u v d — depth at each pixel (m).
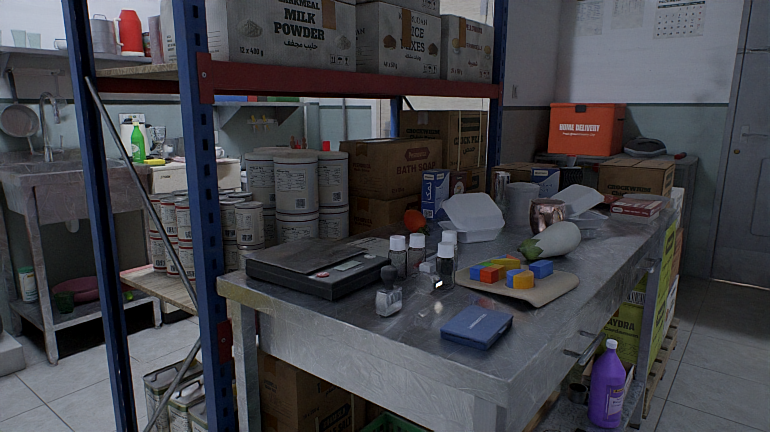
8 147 2.485
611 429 1.545
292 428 1.367
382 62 1.410
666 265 1.943
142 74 1.173
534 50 3.483
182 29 0.922
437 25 1.608
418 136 1.852
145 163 2.569
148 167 2.490
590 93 3.758
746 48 3.139
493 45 1.933
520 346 0.715
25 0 2.459
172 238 1.352
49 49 2.408
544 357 0.724
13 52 2.320
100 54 2.590
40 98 2.484
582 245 1.240
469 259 1.123
